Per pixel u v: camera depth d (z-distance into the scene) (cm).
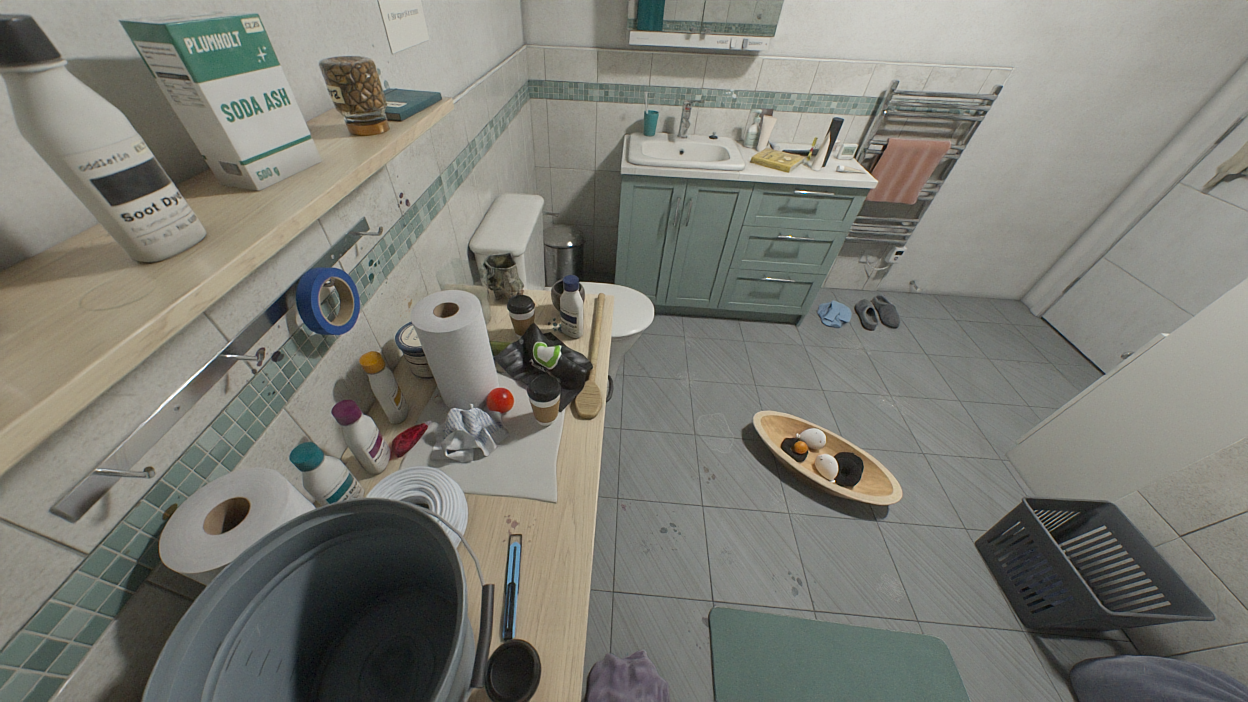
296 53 62.8
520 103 187.8
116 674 44.3
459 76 122.2
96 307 31.3
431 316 73.2
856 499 152.6
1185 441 124.0
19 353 27.7
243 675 43.6
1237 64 175.3
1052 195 218.1
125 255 36.5
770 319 241.0
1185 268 188.4
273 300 60.6
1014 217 227.8
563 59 192.0
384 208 87.3
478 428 80.4
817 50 183.1
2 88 33.8
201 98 40.3
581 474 77.3
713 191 186.4
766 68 188.4
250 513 47.3
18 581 36.2
